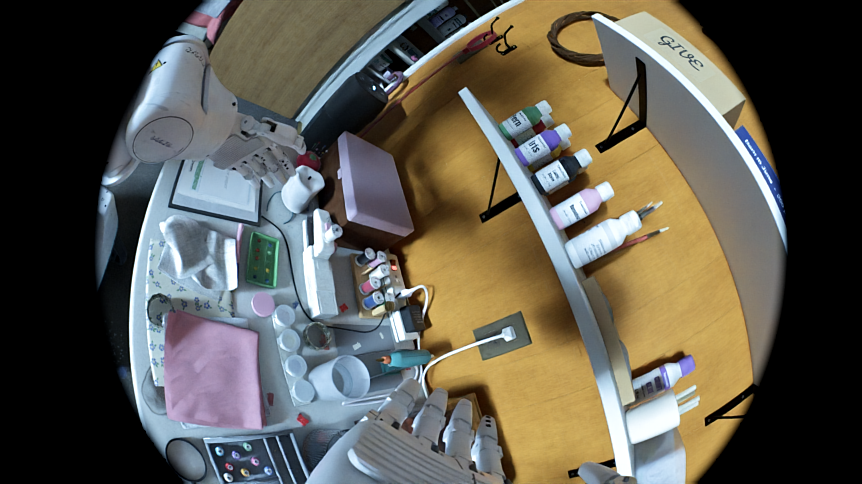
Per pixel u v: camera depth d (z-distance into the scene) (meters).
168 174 0.279
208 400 0.217
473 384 0.539
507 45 0.608
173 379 0.185
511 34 0.634
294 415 0.321
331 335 0.462
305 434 0.315
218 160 0.224
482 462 0.108
